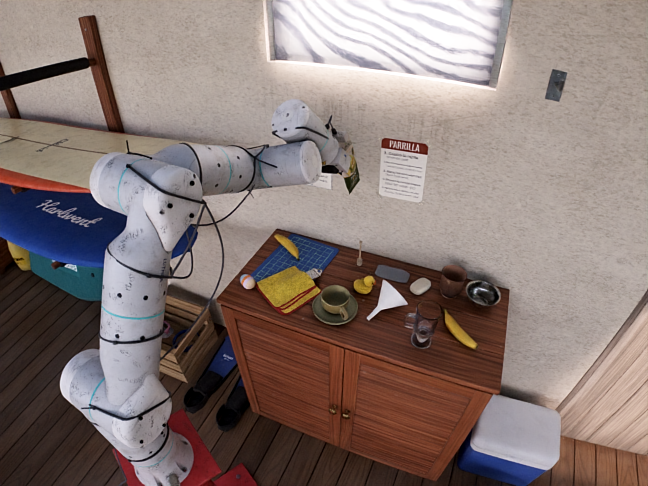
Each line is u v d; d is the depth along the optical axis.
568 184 1.020
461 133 1.067
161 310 0.601
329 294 1.255
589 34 0.779
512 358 1.515
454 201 1.206
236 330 1.351
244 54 1.177
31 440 1.638
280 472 1.625
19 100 1.807
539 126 0.964
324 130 0.930
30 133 1.506
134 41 1.300
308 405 1.514
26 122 1.668
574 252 1.133
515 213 1.143
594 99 0.861
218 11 1.115
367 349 1.128
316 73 1.128
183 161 0.656
